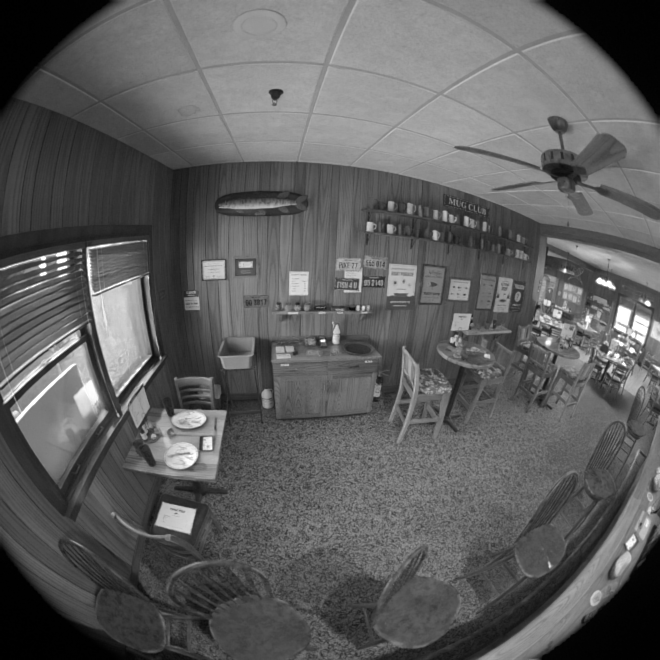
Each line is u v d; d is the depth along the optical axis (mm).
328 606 975
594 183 931
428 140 1507
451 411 3273
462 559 1233
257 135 1625
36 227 548
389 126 1395
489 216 3061
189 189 2324
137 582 742
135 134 1065
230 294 2857
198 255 2624
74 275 943
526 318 3897
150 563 980
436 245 3090
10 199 287
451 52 457
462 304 3479
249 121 1338
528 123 754
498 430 2776
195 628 566
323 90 966
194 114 1068
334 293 3084
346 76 810
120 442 1361
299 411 2986
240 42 477
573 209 1774
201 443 1617
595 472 981
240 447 2537
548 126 672
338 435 2861
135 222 1655
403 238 2986
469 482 2055
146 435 1499
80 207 892
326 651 575
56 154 494
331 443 2728
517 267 3460
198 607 765
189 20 244
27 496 287
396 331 3426
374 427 3009
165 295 2483
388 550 1455
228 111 1133
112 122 763
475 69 517
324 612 921
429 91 830
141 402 1505
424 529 1616
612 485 745
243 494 1948
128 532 1019
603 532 659
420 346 3591
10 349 430
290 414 2979
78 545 305
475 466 2255
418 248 3069
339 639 683
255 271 2813
